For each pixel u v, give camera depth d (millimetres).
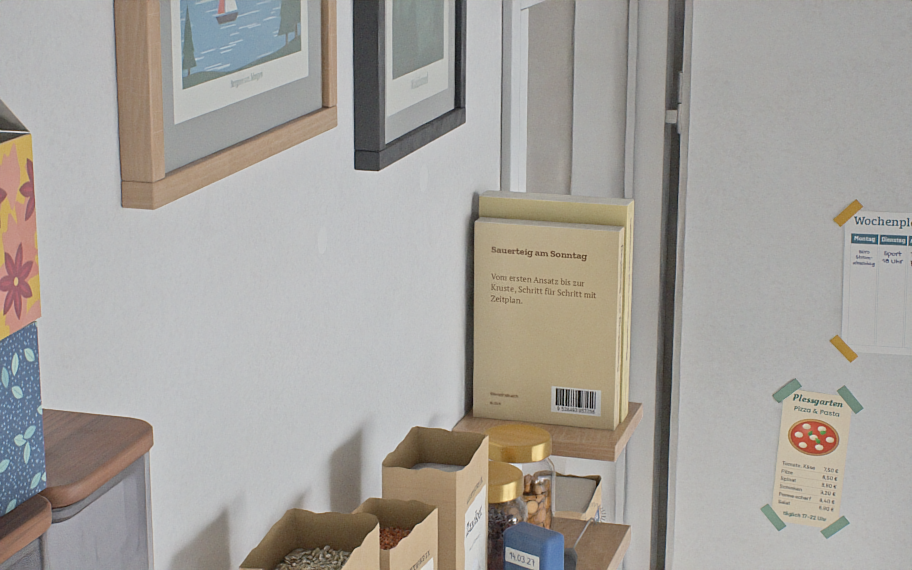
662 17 2630
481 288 1725
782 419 2687
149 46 1000
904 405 2631
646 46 2647
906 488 2660
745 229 2637
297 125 1224
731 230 2643
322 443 1381
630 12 2630
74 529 1003
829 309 2629
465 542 1393
